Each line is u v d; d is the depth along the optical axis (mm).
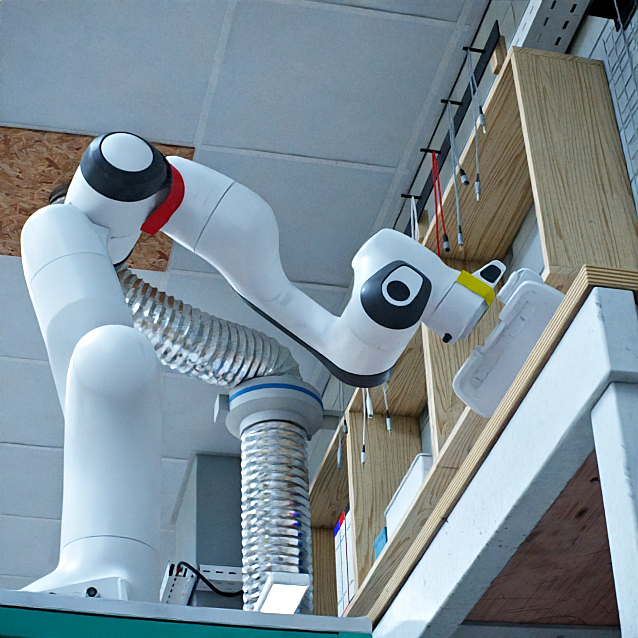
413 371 3829
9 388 5201
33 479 5753
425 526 1294
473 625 1436
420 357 3776
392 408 3976
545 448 1036
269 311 2000
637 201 2709
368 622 1406
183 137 4153
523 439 1083
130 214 1857
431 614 1260
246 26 3807
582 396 979
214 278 4707
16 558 6339
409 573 1340
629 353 952
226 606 5271
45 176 4245
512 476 1098
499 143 3112
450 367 3258
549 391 1041
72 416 1622
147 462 1619
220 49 3867
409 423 4001
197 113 4075
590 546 1311
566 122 2801
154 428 1633
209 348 4208
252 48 3875
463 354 3287
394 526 3435
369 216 4480
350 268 4693
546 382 1049
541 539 1294
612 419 939
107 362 1596
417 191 4285
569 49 3139
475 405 2010
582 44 3063
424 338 3319
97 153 1822
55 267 1755
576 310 1003
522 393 1089
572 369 1002
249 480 4167
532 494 1073
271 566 3979
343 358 1984
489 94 3011
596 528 1281
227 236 1915
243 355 4260
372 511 3816
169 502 5938
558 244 2612
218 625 1372
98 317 1731
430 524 1279
